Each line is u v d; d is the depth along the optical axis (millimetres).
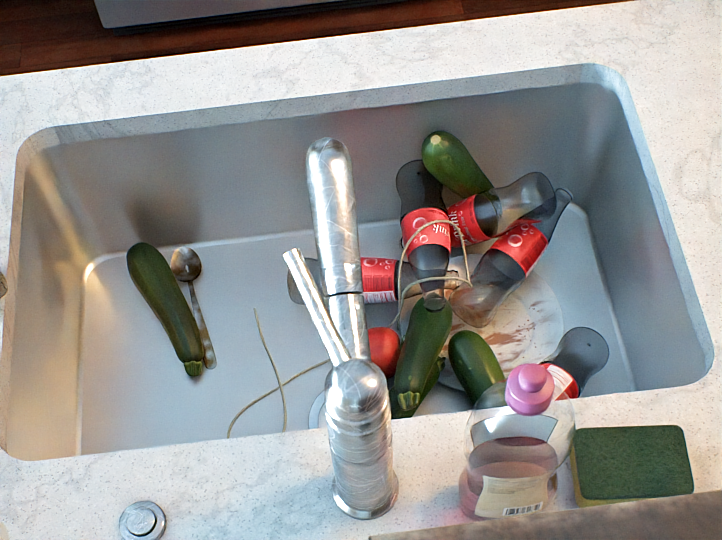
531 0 2468
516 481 785
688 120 1078
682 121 1078
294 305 1286
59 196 1226
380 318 1268
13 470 927
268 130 1178
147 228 1308
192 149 1193
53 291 1201
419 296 1262
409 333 1163
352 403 708
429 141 1169
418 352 1126
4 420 978
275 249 1331
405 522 878
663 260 1066
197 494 903
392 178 1270
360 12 2486
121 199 1256
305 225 1333
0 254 1050
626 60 1126
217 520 890
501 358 1222
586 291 1268
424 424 923
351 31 2456
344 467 800
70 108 1145
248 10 2391
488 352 1154
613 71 1123
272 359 1245
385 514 883
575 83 1161
